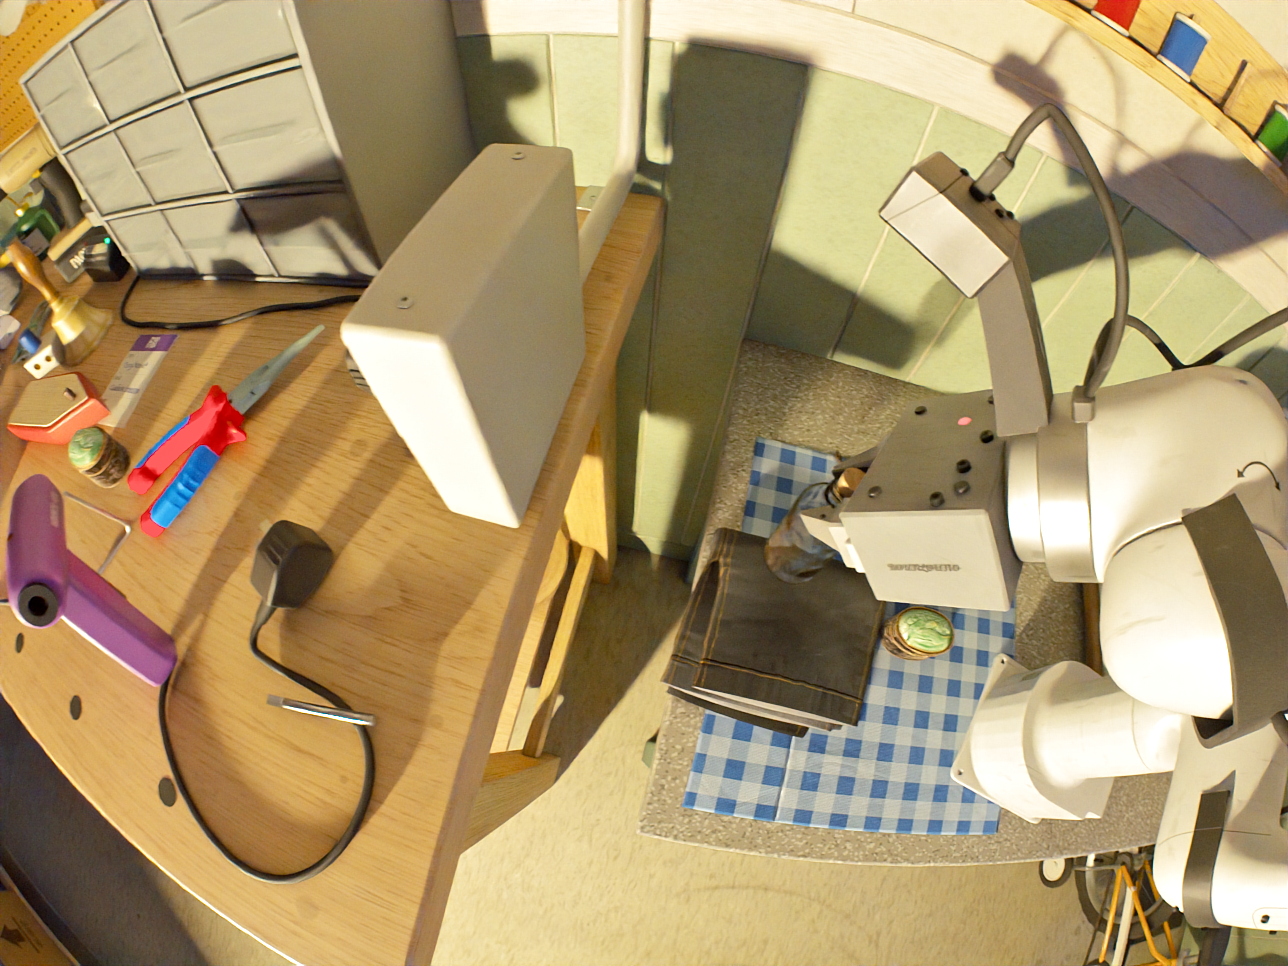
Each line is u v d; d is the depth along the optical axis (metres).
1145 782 0.326
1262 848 0.072
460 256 0.167
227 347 0.347
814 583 0.420
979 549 0.166
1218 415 0.093
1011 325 0.139
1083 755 0.251
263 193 0.287
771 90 0.311
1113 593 0.116
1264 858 0.067
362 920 0.184
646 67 0.317
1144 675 0.098
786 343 0.551
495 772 0.511
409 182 0.336
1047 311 0.389
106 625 0.186
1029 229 0.328
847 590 0.417
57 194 0.340
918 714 0.383
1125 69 0.173
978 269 0.130
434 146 0.348
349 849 0.201
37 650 0.221
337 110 0.233
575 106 0.360
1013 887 0.824
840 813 0.348
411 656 0.250
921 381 0.535
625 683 1.093
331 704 0.235
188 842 0.187
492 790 0.447
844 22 0.243
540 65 0.328
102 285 0.411
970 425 0.200
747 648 0.401
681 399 0.692
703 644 0.402
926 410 0.233
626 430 0.794
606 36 0.299
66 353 0.342
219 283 0.387
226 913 0.171
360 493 0.291
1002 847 0.321
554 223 0.211
